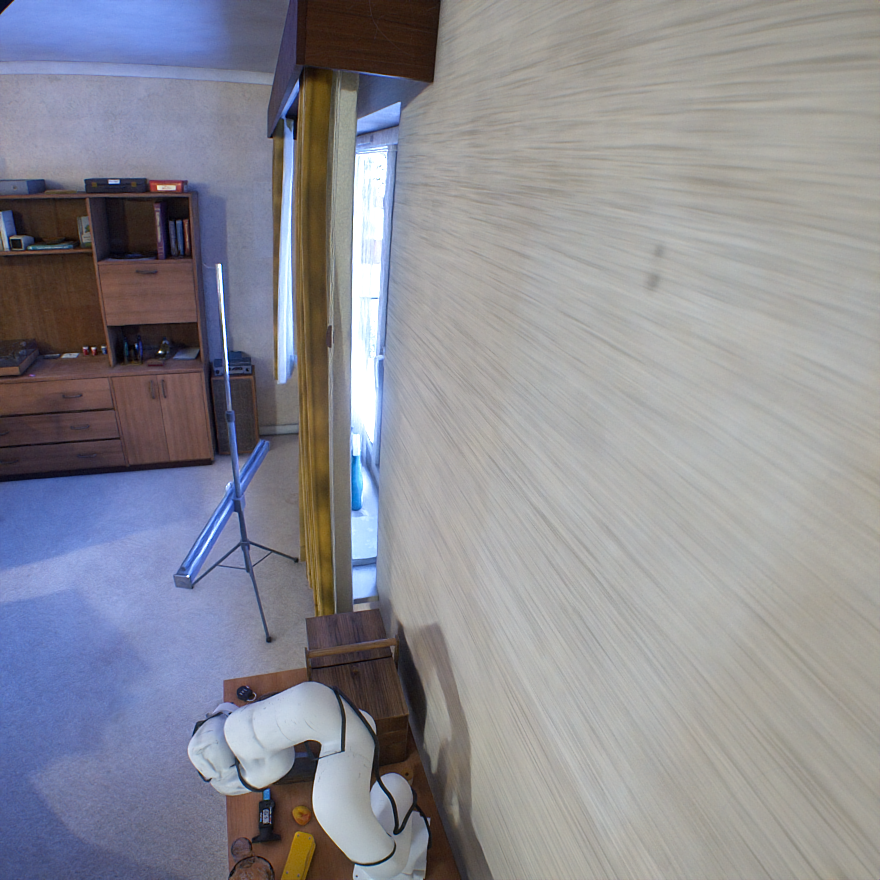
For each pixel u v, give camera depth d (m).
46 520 2.812
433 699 1.081
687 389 0.365
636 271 0.403
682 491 0.377
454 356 0.808
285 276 2.855
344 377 1.161
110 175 2.825
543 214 0.527
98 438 3.132
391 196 1.639
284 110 2.360
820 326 0.262
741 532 0.327
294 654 2.275
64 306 3.060
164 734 1.836
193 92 2.768
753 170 0.288
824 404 0.264
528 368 0.589
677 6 0.320
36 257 2.863
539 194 0.530
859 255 0.236
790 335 0.281
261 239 3.337
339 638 1.216
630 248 0.407
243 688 1.253
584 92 0.436
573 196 0.473
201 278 3.221
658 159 0.363
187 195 2.742
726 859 0.338
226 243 3.270
